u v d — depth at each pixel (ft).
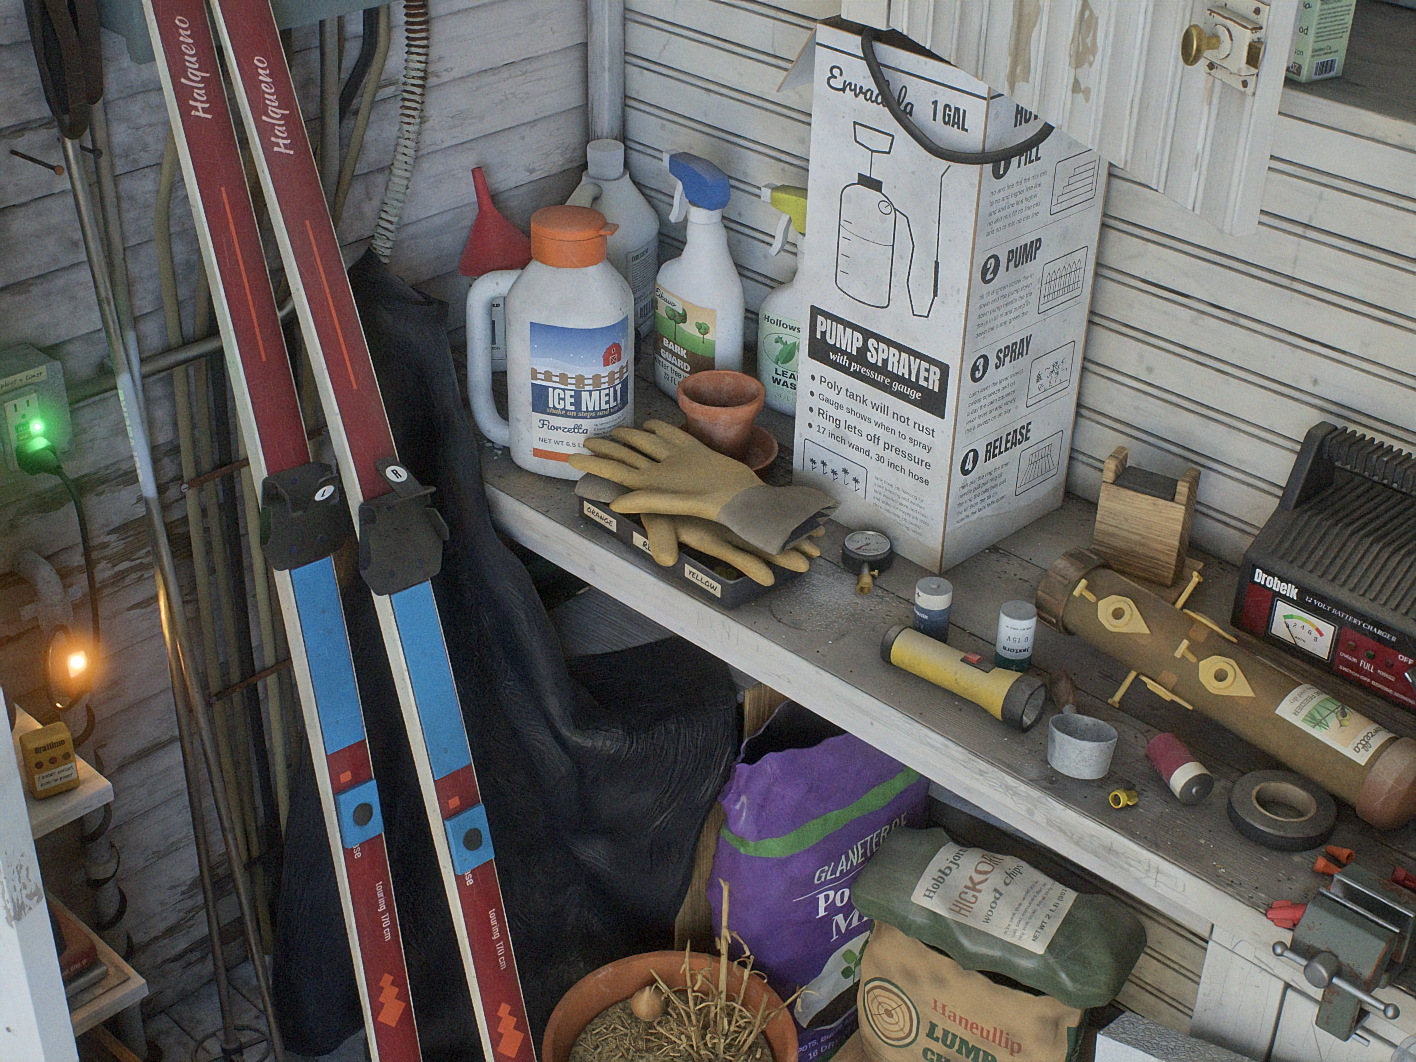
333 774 5.918
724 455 6.382
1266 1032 5.232
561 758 7.061
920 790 7.296
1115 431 6.488
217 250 5.501
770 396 7.133
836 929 7.232
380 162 6.947
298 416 5.708
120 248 6.045
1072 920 6.500
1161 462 6.399
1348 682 5.572
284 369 5.668
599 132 7.590
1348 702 5.625
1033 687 5.492
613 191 7.353
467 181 7.297
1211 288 6.021
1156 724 5.600
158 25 5.357
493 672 6.950
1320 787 5.272
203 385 6.690
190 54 5.428
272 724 7.585
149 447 6.306
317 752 5.896
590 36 7.424
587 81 7.552
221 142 5.502
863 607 6.080
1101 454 6.563
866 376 6.162
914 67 5.569
